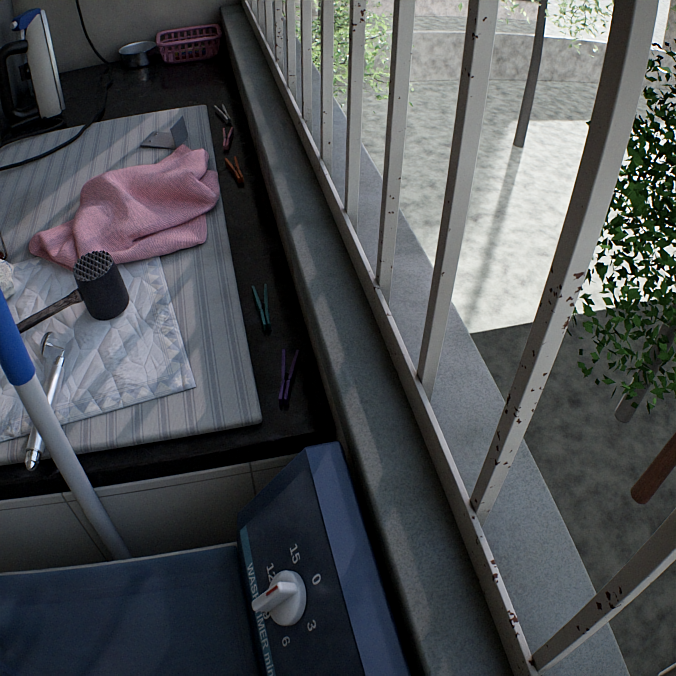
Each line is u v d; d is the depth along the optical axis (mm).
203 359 636
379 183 715
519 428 320
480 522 399
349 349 527
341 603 388
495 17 267
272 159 751
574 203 224
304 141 762
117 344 647
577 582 378
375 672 352
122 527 634
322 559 417
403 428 470
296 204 680
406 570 388
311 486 452
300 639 408
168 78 1209
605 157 200
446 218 359
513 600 371
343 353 523
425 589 378
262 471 616
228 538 704
